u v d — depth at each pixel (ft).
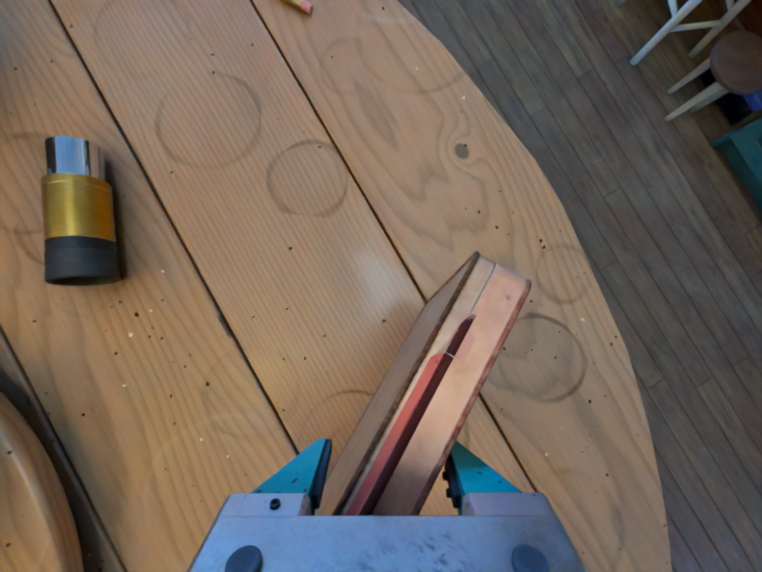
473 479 0.314
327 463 0.359
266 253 0.866
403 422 0.329
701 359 4.000
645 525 0.864
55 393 0.807
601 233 4.059
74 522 0.732
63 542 0.697
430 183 0.906
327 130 0.909
